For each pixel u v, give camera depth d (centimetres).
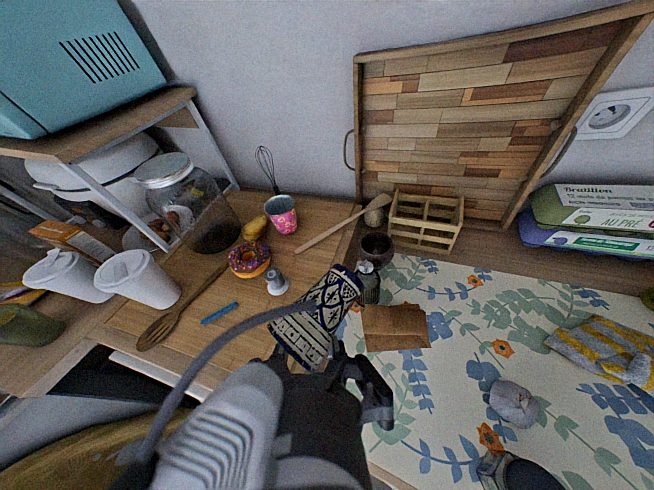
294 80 58.6
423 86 49.5
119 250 80.7
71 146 47.9
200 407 9.9
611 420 38.6
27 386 55.6
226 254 65.1
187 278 61.5
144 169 51.4
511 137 50.6
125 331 55.3
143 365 61.0
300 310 11.5
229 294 56.3
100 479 77.2
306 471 10.3
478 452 37.5
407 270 59.0
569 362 43.2
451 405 41.1
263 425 8.8
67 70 49.8
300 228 67.6
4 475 60.1
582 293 50.3
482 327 48.2
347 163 71.1
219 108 72.4
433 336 48.3
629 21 37.7
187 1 55.1
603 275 52.4
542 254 57.1
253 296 54.9
